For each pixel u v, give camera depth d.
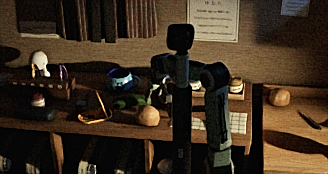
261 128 2.301
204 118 2.025
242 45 2.212
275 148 1.961
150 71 1.789
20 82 2.150
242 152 2.269
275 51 2.206
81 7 2.122
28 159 2.162
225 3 2.134
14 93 2.175
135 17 2.123
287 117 2.133
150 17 2.131
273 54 2.213
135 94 2.194
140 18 2.127
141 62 2.310
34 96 2.071
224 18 2.165
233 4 2.132
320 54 2.185
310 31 2.144
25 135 2.340
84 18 2.146
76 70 2.370
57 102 2.145
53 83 2.132
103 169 2.225
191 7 2.161
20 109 2.030
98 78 2.307
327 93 2.238
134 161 2.149
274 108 2.190
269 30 2.166
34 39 2.323
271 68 2.244
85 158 2.164
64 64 2.363
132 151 2.206
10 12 2.276
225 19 2.166
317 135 2.025
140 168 2.231
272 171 1.860
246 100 2.149
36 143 2.260
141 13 2.117
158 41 2.253
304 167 1.864
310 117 2.130
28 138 2.411
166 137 1.956
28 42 2.334
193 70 1.513
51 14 2.256
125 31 2.142
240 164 2.248
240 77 2.175
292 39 2.171
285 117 2.133
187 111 1.446
